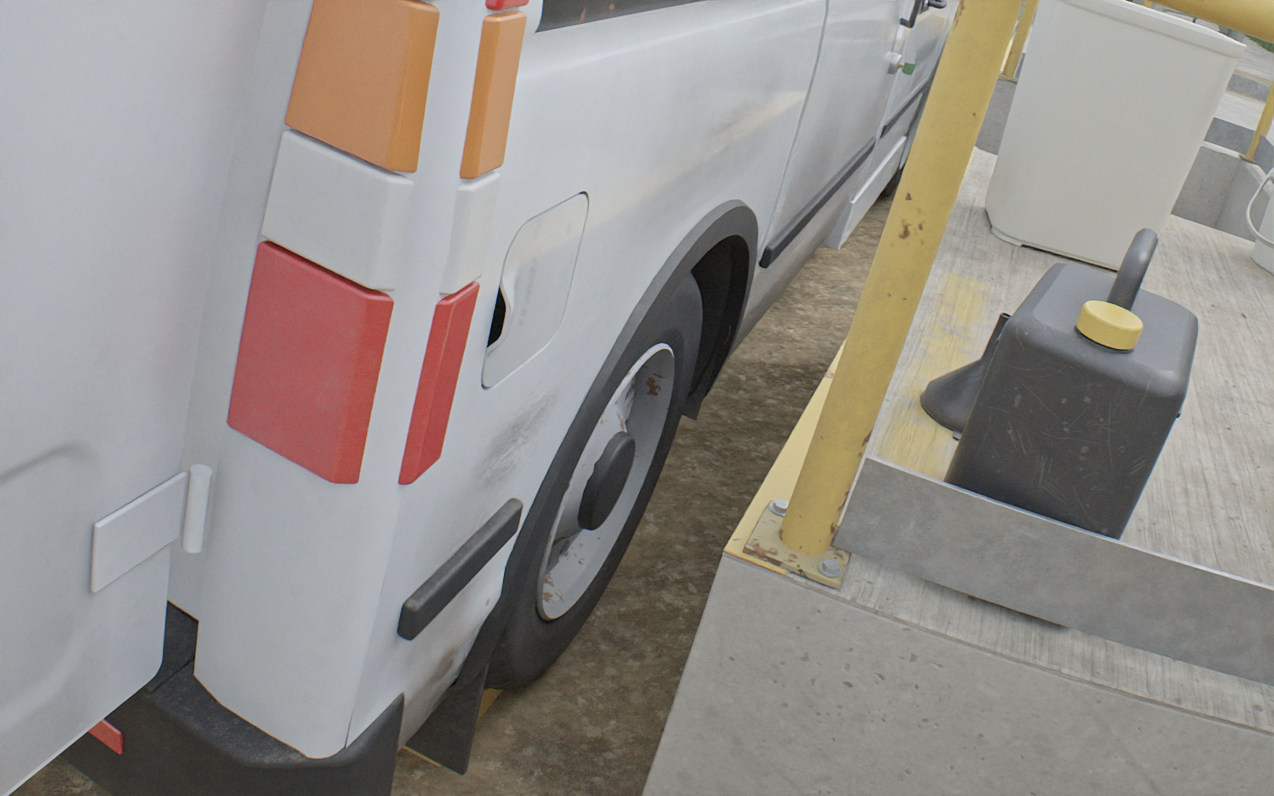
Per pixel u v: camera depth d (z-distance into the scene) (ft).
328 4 2.153
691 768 3.080
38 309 1.651
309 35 2.163
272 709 2.306
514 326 2.716
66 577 1.877
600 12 2.886
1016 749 2.839
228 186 2.501
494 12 2.251
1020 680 2.811
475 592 3.061
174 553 2.590
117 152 1.785
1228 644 2.829
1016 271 6.283
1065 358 2.925
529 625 4.010
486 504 2.887
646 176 3.439
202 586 2.575
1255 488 4.255
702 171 4.094
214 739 2.228
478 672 3.384
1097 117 6.581
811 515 2.976
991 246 6.623
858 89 7.340
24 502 1.711
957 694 2.856
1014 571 2.940
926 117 2.817
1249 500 4.132
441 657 2.885
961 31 2.761
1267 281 7.661
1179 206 13.184
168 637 2.462
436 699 3.142
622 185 3.235
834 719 2.948
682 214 4.005
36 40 1.506
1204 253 7.950
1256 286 7.441
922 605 2.954
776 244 5.961
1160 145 6.599
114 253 1.843
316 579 2.259
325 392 2.187
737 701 3.010
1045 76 6.620
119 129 1.775
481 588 3.107
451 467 2.555
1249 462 4.500
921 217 2.819
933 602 2.982
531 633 4.077
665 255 3.949
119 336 1.912
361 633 2.305
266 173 2.476
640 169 3.360
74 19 1.583
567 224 2.879
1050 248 6.768
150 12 1.777
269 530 2.275
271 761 2.244
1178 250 7.820
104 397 1.898
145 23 1.772
